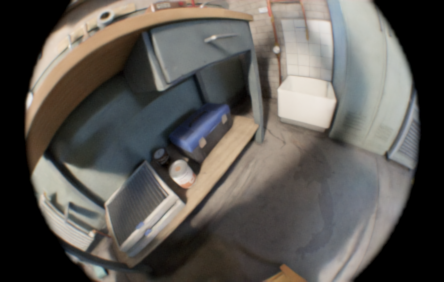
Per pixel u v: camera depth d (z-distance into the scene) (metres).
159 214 0.429
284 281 0.159
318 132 0.863
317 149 0.751
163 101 0.826
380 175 0.297
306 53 0.840
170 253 0.438
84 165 0.412
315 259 0.232
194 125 0.706
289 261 0.294
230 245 0.459
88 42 0.081
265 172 0.763
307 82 1.004
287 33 0.823
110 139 0.568
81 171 0.388
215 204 0.678
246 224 0.538
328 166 0.617
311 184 0.585
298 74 1.043
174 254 0.434
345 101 0.525
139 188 0.562
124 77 0.553
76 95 0.209
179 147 0.688
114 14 0.285
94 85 0.330
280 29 0.844
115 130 0.589
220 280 0.289
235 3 0.854
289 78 1.104
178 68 0.280
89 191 0.426
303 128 0.952
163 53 0.235
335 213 0.377
